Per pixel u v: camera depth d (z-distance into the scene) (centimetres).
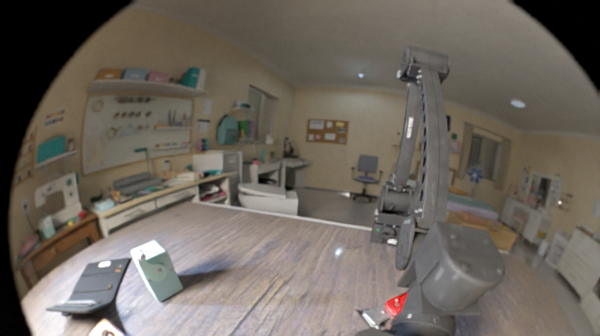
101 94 38.8
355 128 365.9
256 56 184.8
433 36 92.7
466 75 152.2
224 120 179.4
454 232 13.3
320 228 63.9
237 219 65.4
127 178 90.7
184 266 36.9
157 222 56.4
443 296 12.0
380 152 377.0
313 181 435.9
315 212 288.6
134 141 91.6
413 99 33.3
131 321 18.9
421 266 15.3
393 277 41.2
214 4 44.6
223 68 147.4
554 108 80.7
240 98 203.7
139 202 77.5
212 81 144.5
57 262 35.0
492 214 199.3
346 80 298.1
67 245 33.5
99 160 65.3
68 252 47.2
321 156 407.5
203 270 37.0
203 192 148.5
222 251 45.2
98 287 20.8
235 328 24.9
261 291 34.0
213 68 134.1
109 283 23.4
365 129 362.4
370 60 195.1
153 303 24.6
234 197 201.3
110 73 30.0
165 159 132.2
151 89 79.1
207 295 30.4
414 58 21.1
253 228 59.6
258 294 33.1
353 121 360.0
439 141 21.5
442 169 21.5
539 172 219.0
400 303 30.6
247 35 122.9
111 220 61.3
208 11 53.1
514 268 43.9
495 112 234.4
